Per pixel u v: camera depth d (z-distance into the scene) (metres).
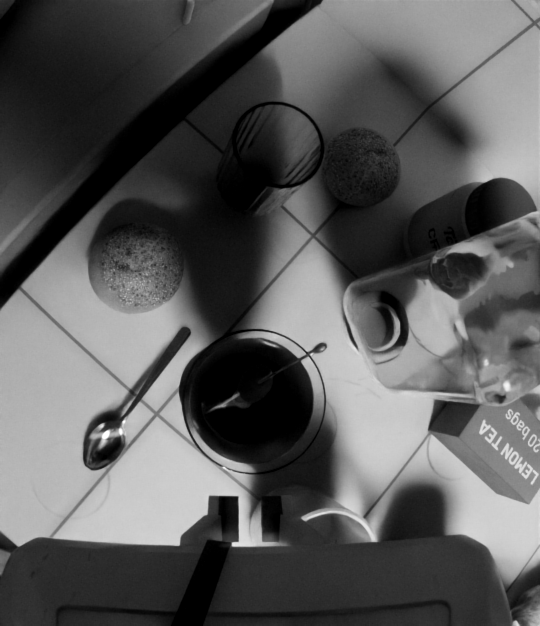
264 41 0.640
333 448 0.483
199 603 0.176
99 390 0.442
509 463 0.461
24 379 0.428
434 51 0.455
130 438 0.445
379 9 0.456
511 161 0.502
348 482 0.484
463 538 0.220
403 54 0.487
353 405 0.489
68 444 0.433
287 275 0.483
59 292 0.439
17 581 0.184
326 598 0.191
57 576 0.194
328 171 0.476
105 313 0.447
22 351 0.429
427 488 0.501
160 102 0.489
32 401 0.429
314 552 0.215
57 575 0.194
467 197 0.419
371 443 0.491
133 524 0.440
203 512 0.454
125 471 0.442
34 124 0.441
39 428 0.428
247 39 0.547
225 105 0.480
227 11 0.486
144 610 0.183
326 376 0.485
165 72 0.469
